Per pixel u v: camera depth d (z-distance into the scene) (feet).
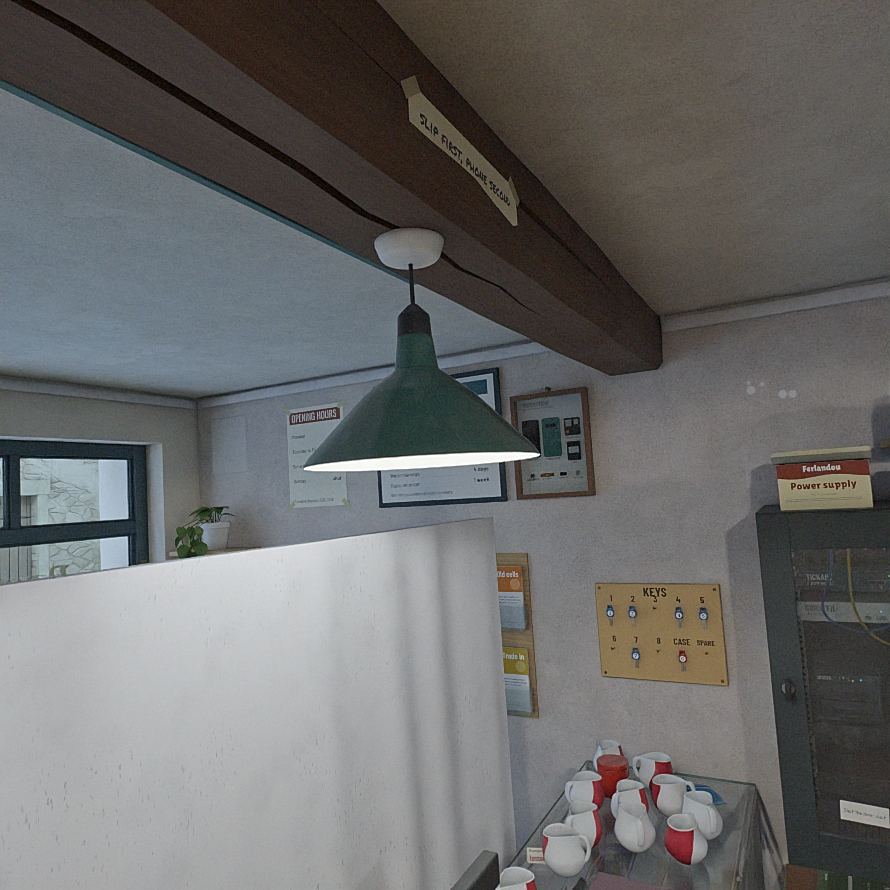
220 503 9.874
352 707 3.870
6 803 2.252
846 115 3.182
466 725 5.046
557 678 7.279
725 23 2.484
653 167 3.595
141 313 5.671
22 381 7.846
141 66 1.723
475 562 5.340
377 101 2.194
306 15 1.897
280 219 2.758
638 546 6.914
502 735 5.463
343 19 2.068
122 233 4.025
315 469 3.028
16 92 1.830
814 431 6.178
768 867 6.222
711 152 3.467
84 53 1.628
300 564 3.579
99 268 4.574
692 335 6.734
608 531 7.071
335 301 5.670
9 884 2.236
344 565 3.937
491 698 5.331
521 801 7.426
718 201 4.090
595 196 3.914
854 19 2.503
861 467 4.983
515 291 3.802
